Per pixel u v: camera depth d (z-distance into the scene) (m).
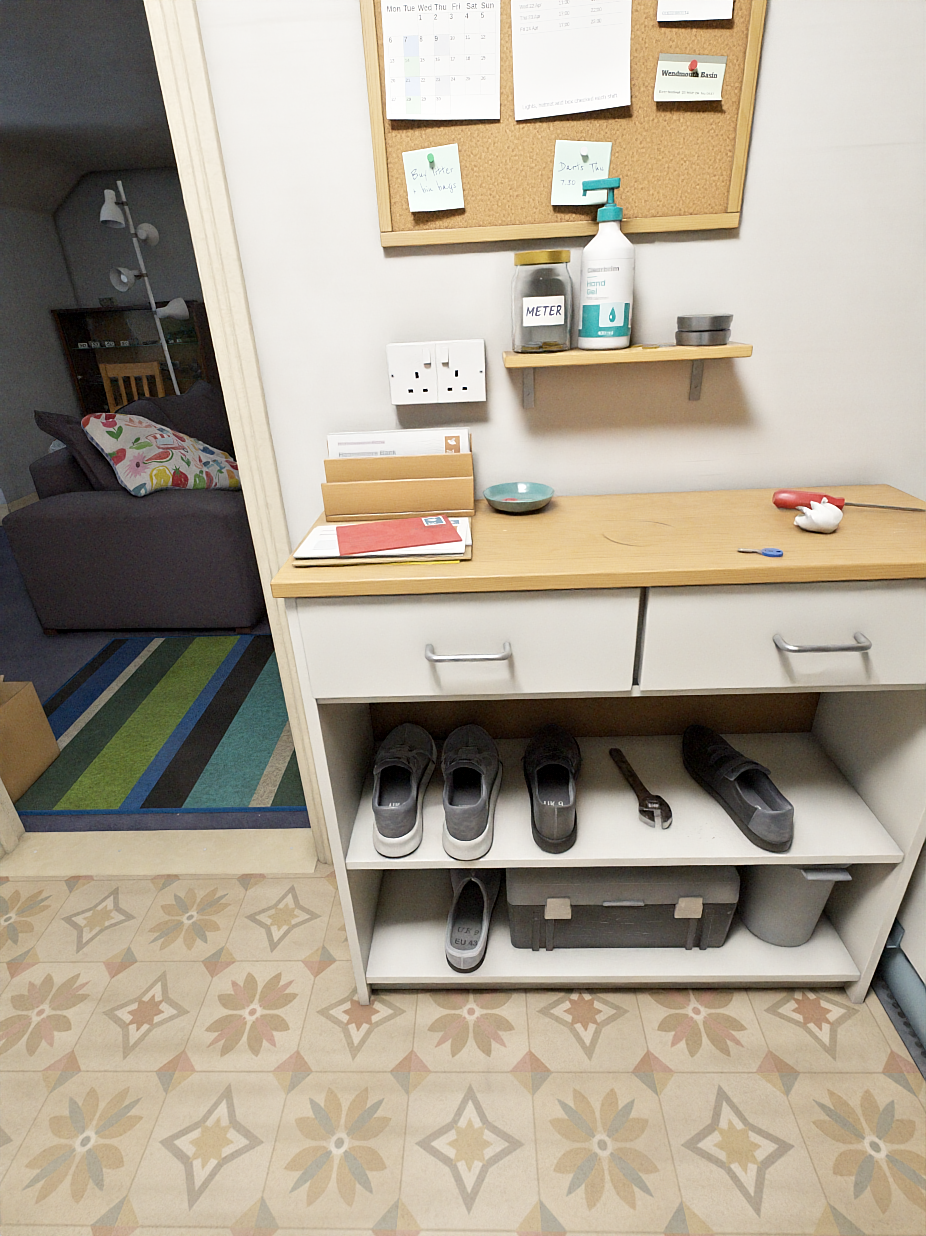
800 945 1.147
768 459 1.036
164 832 1.565
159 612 2.480
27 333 4.188
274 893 1.393
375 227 0.905
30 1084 1.067
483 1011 1.141
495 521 0.945
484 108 0.829
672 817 1.057
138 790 1.708
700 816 1.056
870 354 0.962
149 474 2.375
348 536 0.862
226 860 1.476
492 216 0.886
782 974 1.101
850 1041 1.068
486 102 0.827
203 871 1.453
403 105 0.827
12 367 4.045
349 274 0.933
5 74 2.574
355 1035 1.114
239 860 1.474
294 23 0.808
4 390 3.971
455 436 0.988
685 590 0.775
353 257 0.923
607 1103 1.003
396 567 0.799
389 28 0.799
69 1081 1.068
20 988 1.221
